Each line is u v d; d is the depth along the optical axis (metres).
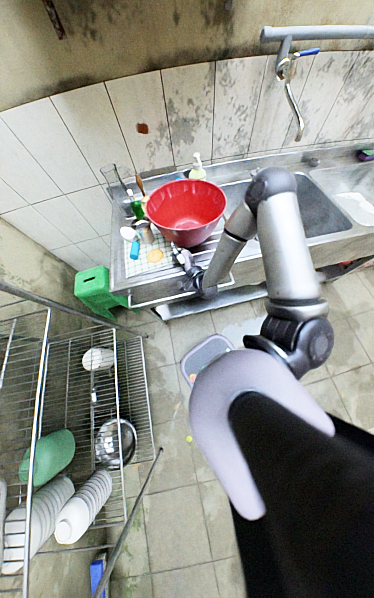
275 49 0.420
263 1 0.337
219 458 0.157
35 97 0.405
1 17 0.277
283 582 0.106
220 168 0.732
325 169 0.756
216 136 0.619
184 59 0.412
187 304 1.153
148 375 1.153
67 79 0.393
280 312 0.249
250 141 0.660
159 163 0.669
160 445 0.968
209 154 0.679
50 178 0.610
